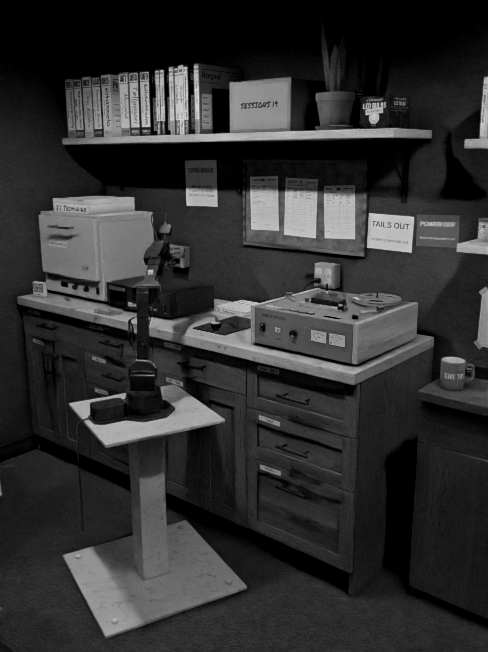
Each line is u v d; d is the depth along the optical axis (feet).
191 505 9.881
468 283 8.324
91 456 10.904
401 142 8.532
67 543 9.165
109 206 10.816
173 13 10.545
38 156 11.254
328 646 7.224
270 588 8.194
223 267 10.898
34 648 7.214
